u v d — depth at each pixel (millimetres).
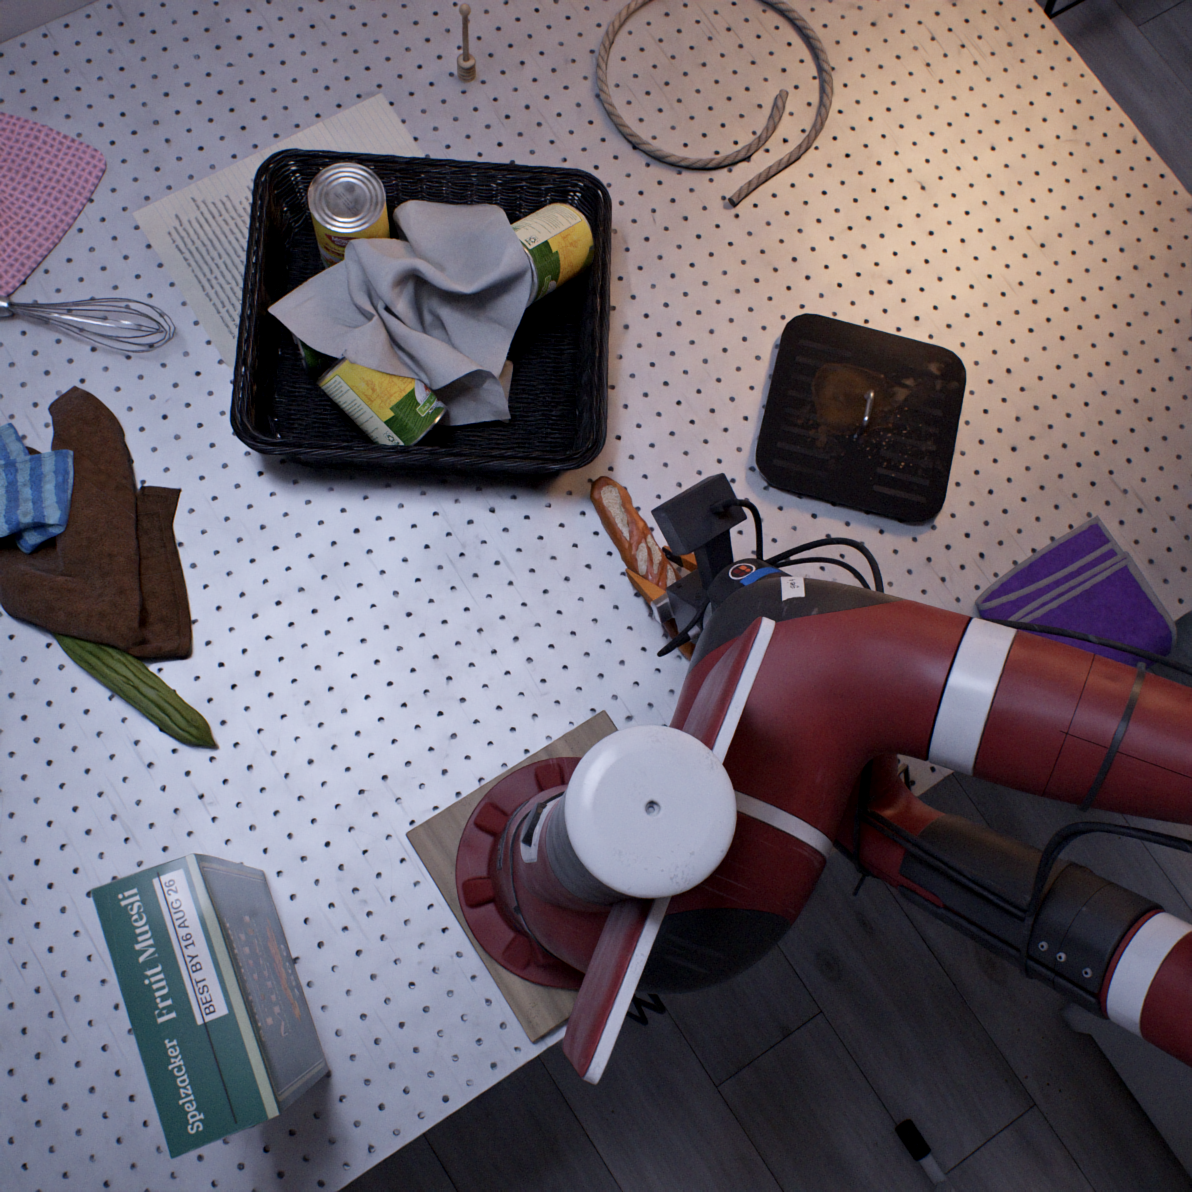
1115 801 830
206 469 1276
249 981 936
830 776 859
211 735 1195
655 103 1426
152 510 1247
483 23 1431
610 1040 625
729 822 608
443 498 1290
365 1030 1159
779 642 872
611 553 1296
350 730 1225
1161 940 891
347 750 1220
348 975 1170
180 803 1194
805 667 863
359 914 1184
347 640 1246
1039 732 829
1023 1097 1909
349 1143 1135
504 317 1258
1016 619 1307
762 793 838
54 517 1190
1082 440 1370
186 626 1228
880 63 1465
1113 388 1389
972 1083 1907
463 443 1297
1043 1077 1919
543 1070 1858
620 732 616
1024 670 840
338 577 1260
